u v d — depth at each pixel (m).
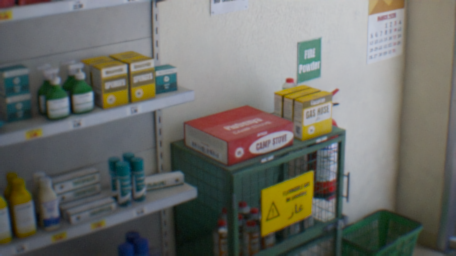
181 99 2.580
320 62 3.464
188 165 2.979
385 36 3.790
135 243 2.578
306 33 3.375
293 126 2.971
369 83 3.757
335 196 3.409
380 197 3.985
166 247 2.883
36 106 2.393
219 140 2.695
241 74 3.130
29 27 2.360
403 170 4.038
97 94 2.404
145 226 2.807
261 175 3.286
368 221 3.874
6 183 2.359
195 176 3.013
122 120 2.672
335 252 3.138
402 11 3.864
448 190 3.840
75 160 2.548
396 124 3.981
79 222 2.369
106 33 2.577
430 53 3.819
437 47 3.782
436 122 3.838
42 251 2.486
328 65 3.513
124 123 2.680
